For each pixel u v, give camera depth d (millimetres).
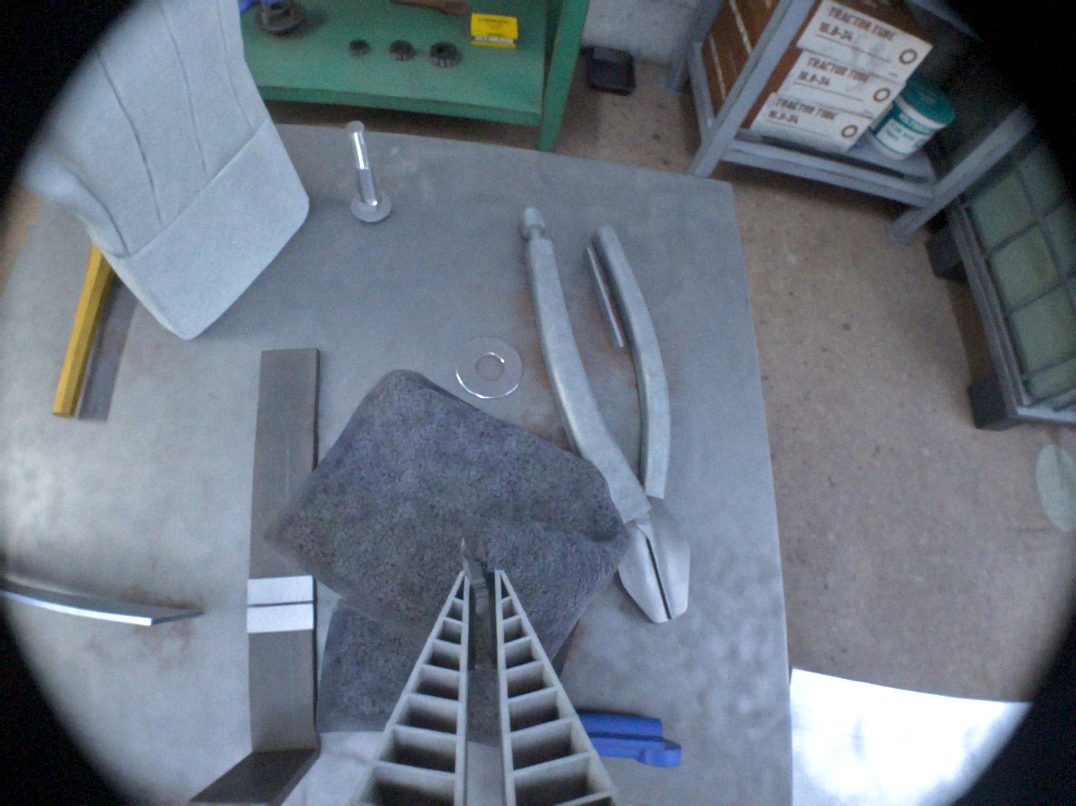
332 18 1218
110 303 259
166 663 208
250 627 215
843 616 1103
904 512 1218
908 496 1235
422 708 113
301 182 304
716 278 328
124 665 204
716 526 272
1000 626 1155
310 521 231
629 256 323
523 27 1307
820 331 1361
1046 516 1296
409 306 287
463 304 292
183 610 210
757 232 1445
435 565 221
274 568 225
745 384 304
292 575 226
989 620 1156
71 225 270
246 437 248
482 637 212
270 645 214
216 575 225
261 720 203
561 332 278
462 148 332
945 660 1103
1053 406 1245
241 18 1179
